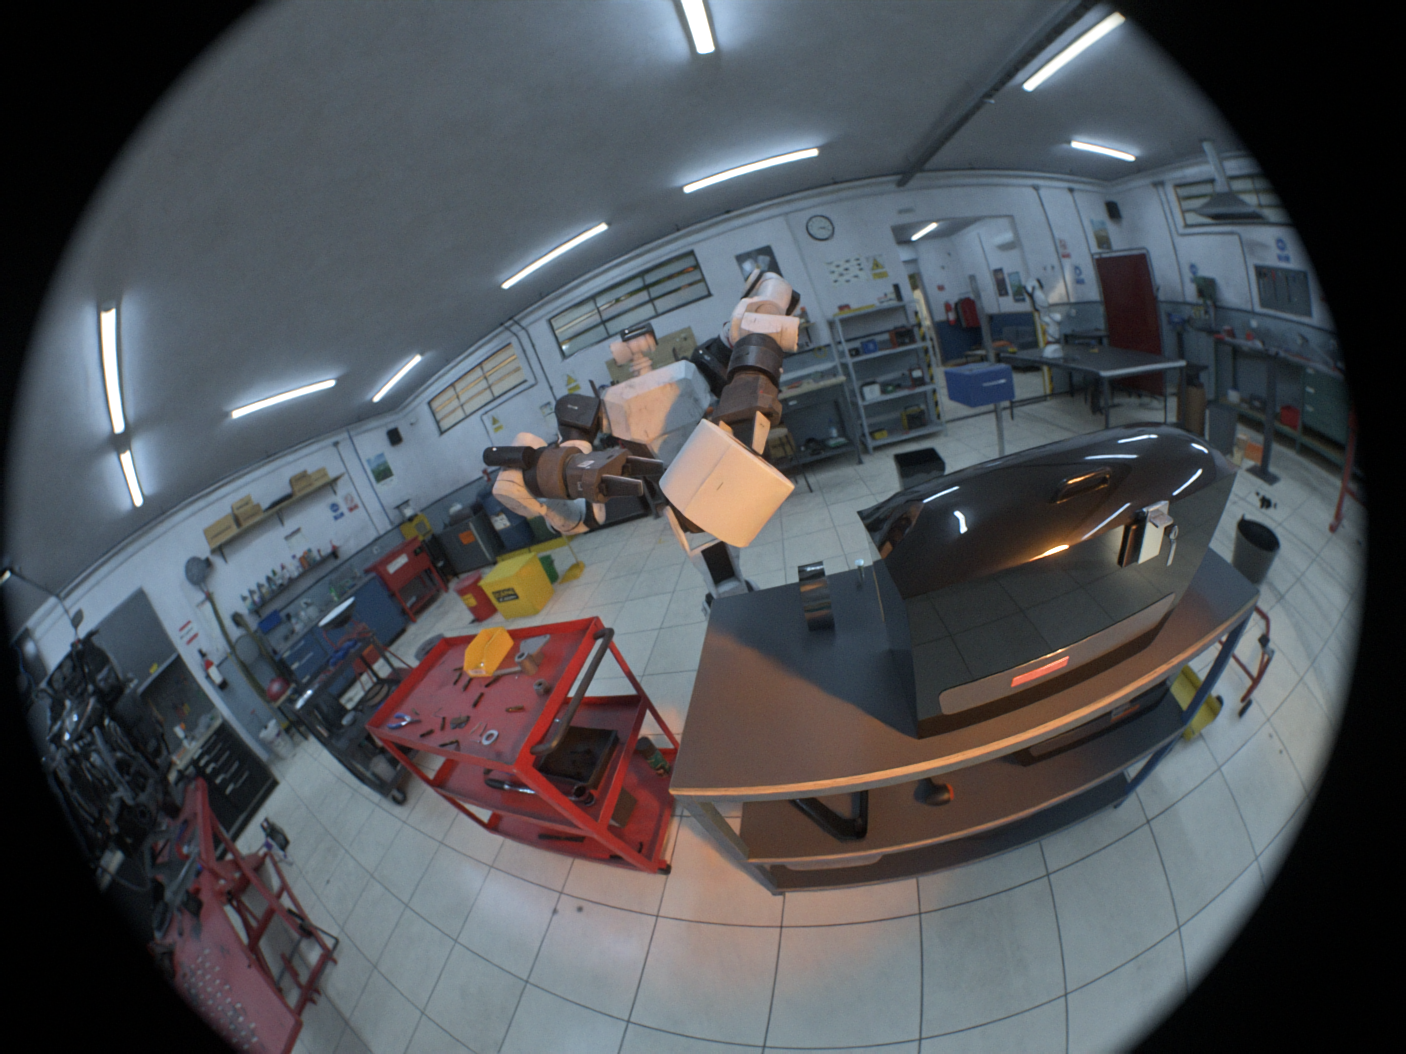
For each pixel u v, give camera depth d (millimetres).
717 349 968
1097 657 290
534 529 4796
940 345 6768
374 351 2678
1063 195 1794
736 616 809
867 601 686
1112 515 224
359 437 4293
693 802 492
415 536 4541
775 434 3243
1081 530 240
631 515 4475
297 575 3007
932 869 620
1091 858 373
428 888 973
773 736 507
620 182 1980
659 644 2232
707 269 3516
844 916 660
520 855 1139
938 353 6966
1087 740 436
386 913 806
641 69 871
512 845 1191
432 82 510
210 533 1919
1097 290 2240
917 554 321
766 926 714
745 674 646
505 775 1038
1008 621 296
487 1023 416
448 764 1119
